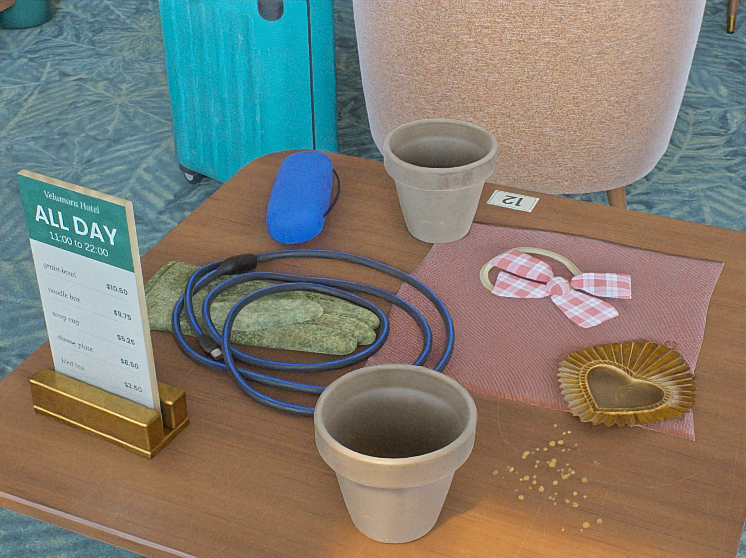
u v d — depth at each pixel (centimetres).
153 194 285.6
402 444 91.0
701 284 115.6
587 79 217.6
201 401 101.7
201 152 277.0
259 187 133.2
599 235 123.7
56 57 356.8
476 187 118.7
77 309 94.3
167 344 108.6
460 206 119.1
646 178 289.4
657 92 224.7
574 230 124.6
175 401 96.3
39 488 92.9
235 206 129.6
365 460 80.4
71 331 96.2
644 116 226.4
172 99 275.9
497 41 214.9
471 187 118.0
